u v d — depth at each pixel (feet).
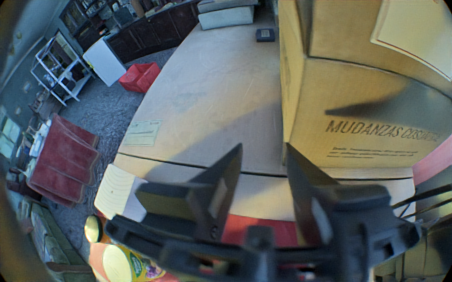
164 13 5.744
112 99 6.863
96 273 0.744
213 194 0.246
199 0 5.448
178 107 1.380
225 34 1.956
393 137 0.420
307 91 0.384
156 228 0.193
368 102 0.337
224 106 1.254
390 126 0.379
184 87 1.513
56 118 3.331
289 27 0.445
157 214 0.215
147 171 1.131
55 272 1.188
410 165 0.563
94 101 7.718
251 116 1.145
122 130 5.302
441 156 0.322
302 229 0.239
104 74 7.131
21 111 6.027
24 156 6.179
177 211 0.191
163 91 1.580
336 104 0.392
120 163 1.246
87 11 5.238
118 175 0.795
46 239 2.108
